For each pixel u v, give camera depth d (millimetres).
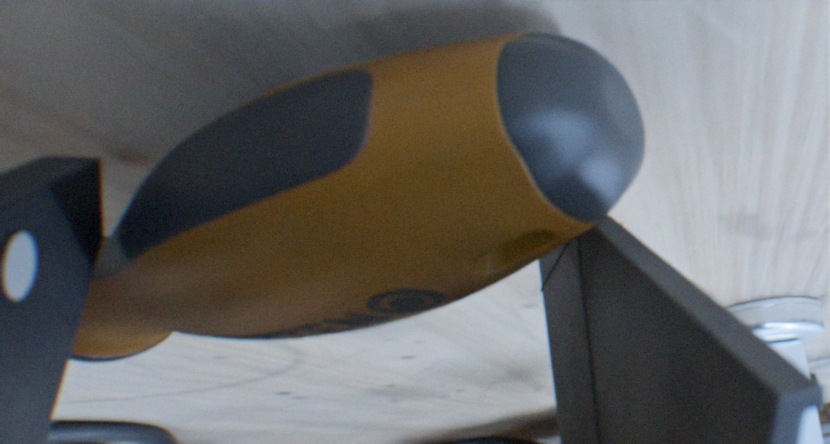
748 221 159
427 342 210
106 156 85
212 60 72
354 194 60
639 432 62
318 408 283
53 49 67
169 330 80
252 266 64
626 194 129
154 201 66
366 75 62
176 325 74
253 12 67
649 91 96
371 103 60
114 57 69
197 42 69
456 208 61
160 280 68
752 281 217
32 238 56
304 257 63
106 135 81
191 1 64
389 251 62
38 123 77
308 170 59
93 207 69
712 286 213
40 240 58
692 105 102
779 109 108
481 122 59
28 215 55
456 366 255
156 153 87
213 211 62
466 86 60
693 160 120
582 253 80
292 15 68
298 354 194
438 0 70
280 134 61
